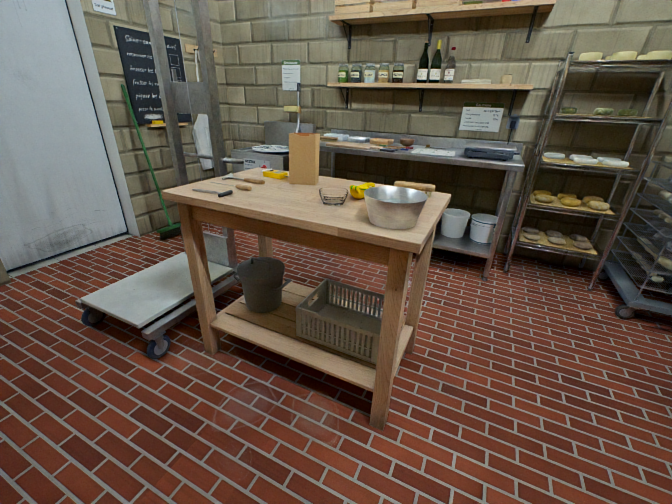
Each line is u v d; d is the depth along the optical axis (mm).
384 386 1189
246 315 1627
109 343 1693
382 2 2572
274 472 1134
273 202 1181
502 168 2070
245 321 1583
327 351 1423
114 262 2510
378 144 2783
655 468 1190
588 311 2109
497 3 2105
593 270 2634
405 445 1239
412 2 2314
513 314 2051
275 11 2971
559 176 2494
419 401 1426
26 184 2277
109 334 1757
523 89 2248
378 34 2671
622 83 2145
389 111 2864
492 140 2600
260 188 1360
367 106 2931
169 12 2777
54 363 1556
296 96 3197
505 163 2065
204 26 1531
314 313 1382
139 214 2927
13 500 1031
